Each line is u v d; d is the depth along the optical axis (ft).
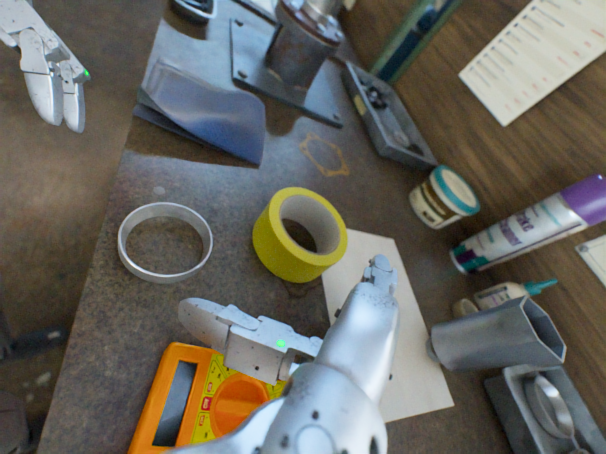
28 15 0.557
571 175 1.555
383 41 2.925
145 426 0.524
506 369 1.146
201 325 0.547
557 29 1.702
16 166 3.327
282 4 1.532
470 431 1.031
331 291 1.051
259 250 0.950
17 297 2.695
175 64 1.329
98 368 0.593
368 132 2.110
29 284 2.794
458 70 2.276
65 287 2.932
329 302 1.017
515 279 1.711
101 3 5.933
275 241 0.867
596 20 1.549
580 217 1.258
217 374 0.634
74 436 0.523
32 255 2.936
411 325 1.180
